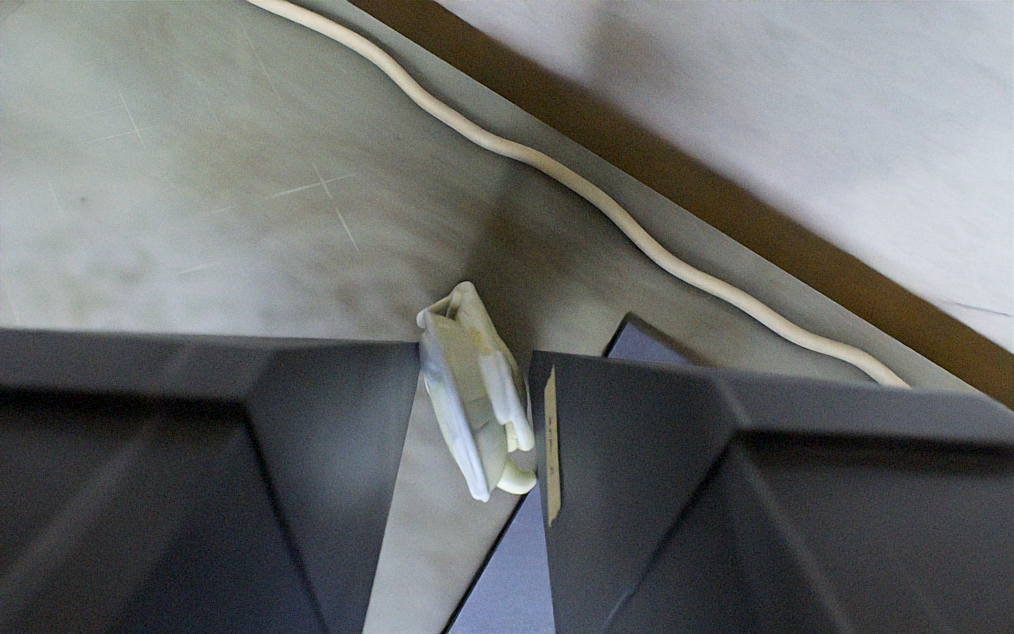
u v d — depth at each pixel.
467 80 0.162
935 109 0.138
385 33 0.164
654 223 0.157
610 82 0.203
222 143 0.150
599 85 0.208
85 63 0.152
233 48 0.158
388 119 0.157
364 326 0.141
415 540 0.130
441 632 0.125
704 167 0.216
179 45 0.156
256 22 0.160
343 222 0.148
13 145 0.144
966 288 0.190
